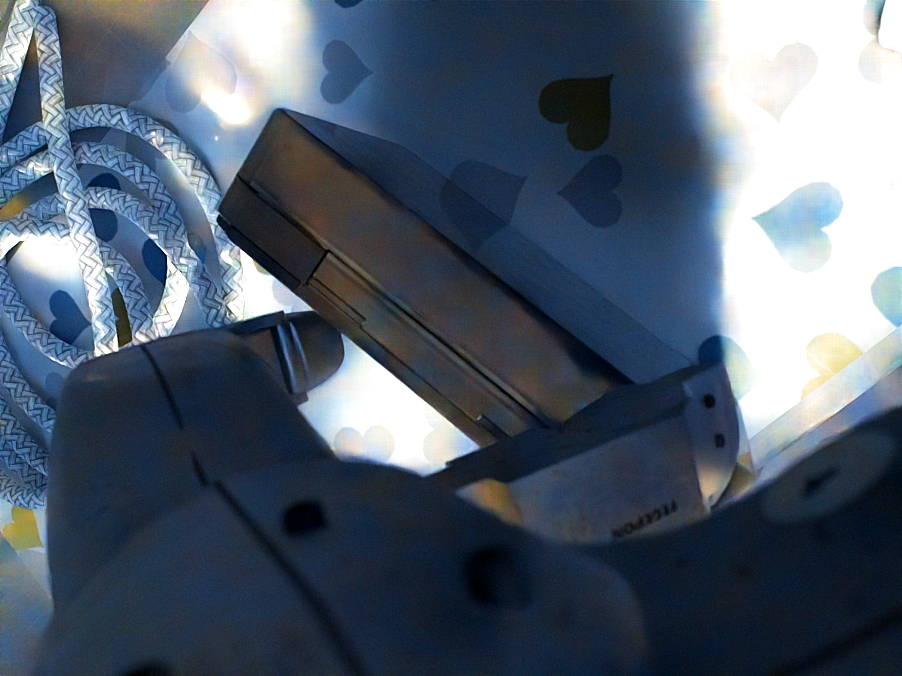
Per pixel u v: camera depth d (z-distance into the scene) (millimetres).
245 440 99
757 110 267
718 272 278
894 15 210
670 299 284
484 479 114
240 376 114
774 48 263
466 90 298
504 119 295
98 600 62
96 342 343
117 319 361
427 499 64
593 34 281
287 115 209
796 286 270
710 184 275
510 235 272
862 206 261
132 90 346
